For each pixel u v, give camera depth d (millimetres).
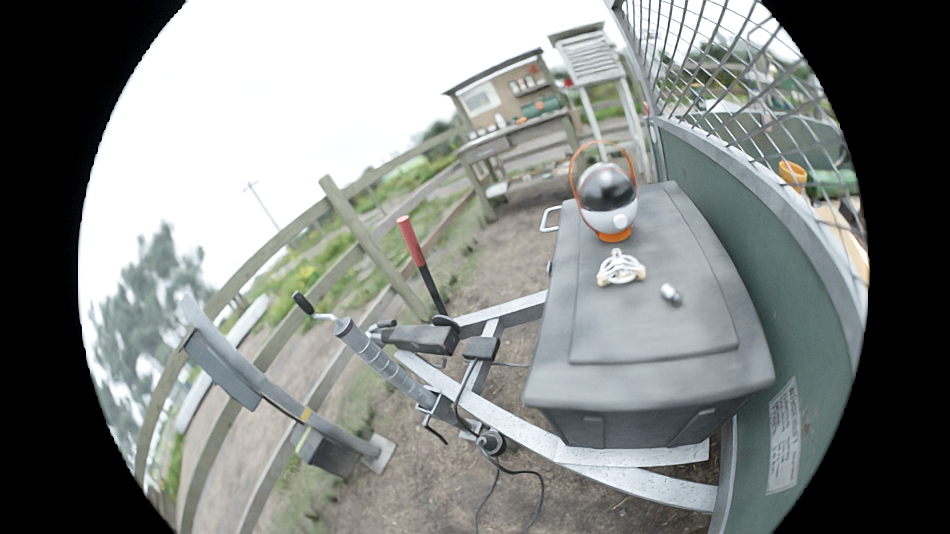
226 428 567
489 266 1978
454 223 3167
